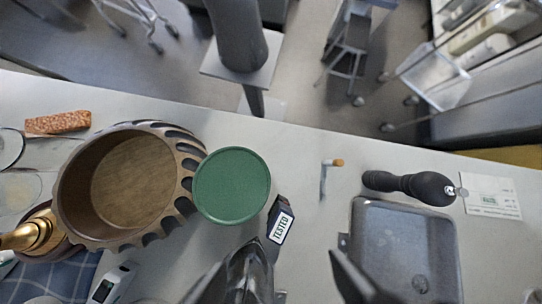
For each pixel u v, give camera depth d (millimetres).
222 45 437
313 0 1593
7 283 211
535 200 293
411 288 240
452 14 1329
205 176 183
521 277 259
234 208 177
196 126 282
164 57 1316
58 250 199
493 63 876
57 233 199
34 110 269
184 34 1385
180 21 1416
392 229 258
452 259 229
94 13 1372
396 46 1522
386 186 225
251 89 725
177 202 191
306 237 251
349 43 895
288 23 1497
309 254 245
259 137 285
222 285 76
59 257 206
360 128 1284
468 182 289
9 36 1263
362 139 298
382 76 1337
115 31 1286
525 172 306
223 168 187
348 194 272
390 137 1283
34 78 282
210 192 180
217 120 287
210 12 354
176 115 284
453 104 863
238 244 242
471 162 303
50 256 196
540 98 693
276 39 559
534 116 700
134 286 220
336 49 1462
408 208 239
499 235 273
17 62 348
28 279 213
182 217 197
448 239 239
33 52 1245
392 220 262
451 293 223
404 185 190
